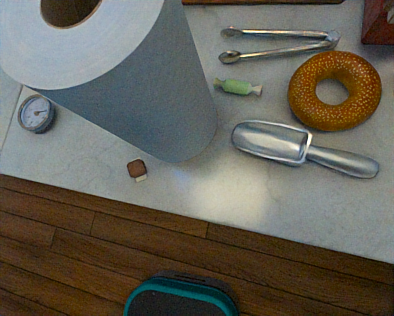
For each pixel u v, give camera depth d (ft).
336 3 1.144
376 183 0.960
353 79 0.972
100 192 1.231
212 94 1.197
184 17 0.564
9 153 1.417
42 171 1.338
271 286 3.566
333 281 3.403
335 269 3.426
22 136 1.420
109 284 4.128
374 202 0.949
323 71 0.999
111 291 4.096
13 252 4.686
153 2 0.444
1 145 1.448
